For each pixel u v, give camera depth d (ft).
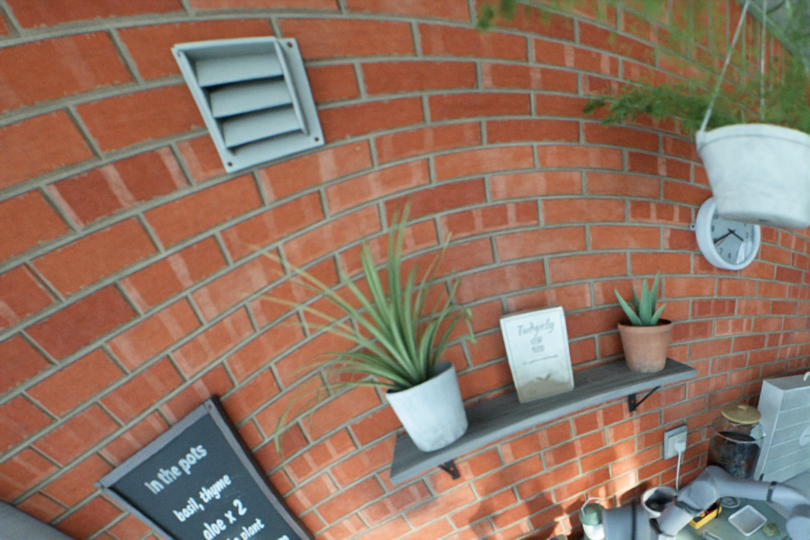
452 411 1.511
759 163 0.700
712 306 2.631
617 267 1.929
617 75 0.708
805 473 4.485
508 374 2.020
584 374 2.258
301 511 1.434
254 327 0.632
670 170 1.493
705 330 2.782
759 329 3.184
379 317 0.884
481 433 1.659
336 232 0.693
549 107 0.785
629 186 1.488
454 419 1.546
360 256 0.899
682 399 3.209
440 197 0.956
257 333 0.667
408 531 2.208
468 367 1.814
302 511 1.441
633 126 1.102
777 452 3.710
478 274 1.452
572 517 3.336
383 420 1.620
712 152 0.765
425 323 1.448
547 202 1.338
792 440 3.693
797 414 3.394
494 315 1.694
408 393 1.242
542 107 0.768
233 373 0.640
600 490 3.337
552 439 2.598
